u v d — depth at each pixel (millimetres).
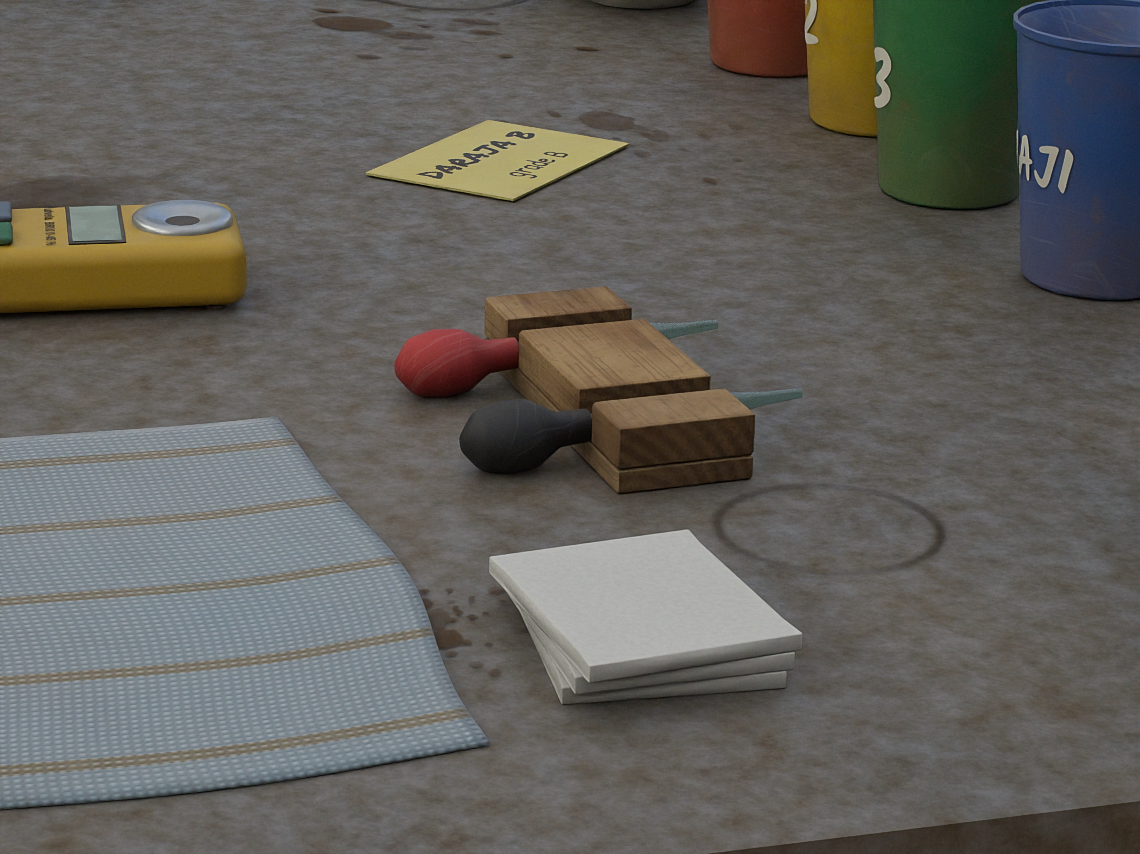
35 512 860
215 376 975
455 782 710
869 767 723
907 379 987
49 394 955
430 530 856
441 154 1230
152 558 831
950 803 706
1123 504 887
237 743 724
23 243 1021
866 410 959
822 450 924
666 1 1494
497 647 782
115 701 745
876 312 1053
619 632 758
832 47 1267
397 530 856
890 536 860
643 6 1497
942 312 1055
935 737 739
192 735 728
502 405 893
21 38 1413
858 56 1261
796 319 1044
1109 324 1046
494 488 888
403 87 1341
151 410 944
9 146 1233
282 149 1238
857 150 1257
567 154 1234
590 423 902
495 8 1497
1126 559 848
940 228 1152
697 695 758
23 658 768
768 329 1033
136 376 973
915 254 1120
